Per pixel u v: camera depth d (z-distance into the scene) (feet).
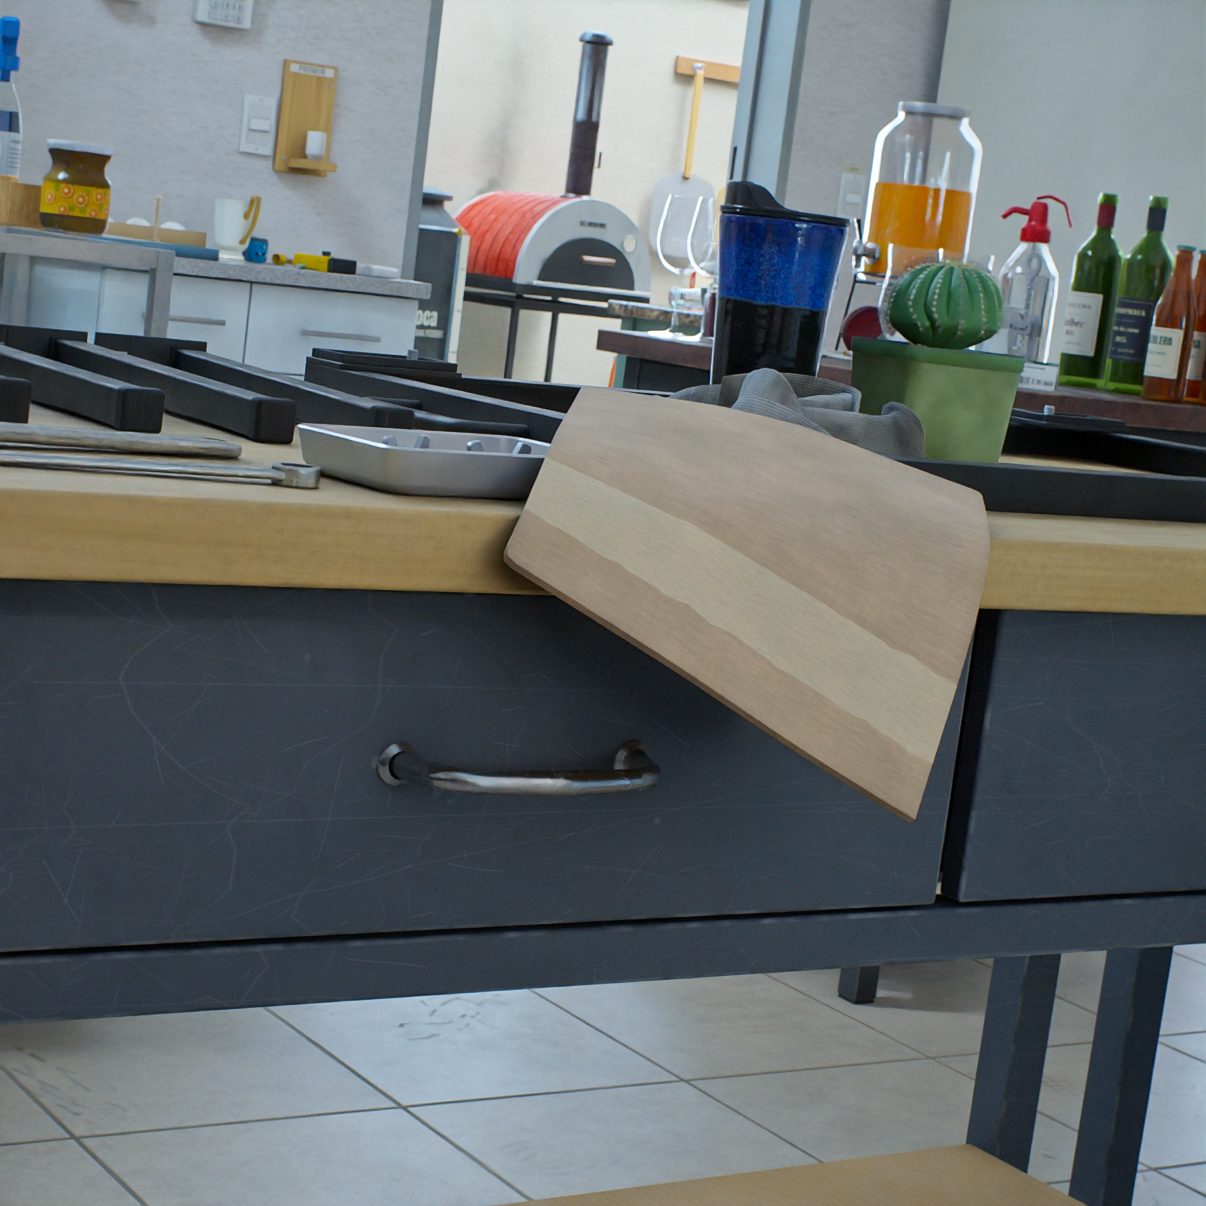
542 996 11.075
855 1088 10.300
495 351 32.748
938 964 12.359
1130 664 4.454
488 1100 9.642
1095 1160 7.049
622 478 3.735
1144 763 4.520
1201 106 17.698
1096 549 4.171
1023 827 4.393
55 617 3.378
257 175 16.990
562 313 30.536
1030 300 12.521
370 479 3.644
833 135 19.423
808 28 19.111
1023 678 4.326
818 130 19.340
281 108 16.940
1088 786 4.458
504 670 3.769
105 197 9.757
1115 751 4.476
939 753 4.257
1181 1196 9.478
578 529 3.591
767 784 4.075
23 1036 9.746
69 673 3.404
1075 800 4.447
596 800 3.903
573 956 3.954
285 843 3.629
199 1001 3.620
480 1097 9.661
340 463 3.704
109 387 4.144
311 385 4.663
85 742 3.436
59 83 16.155
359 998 3.762
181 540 3.305
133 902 3.520
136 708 3.466
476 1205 8.576
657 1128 9.548
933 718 3.710
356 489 3.643
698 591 3.627
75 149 9.655
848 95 19.425
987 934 4.416
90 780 3.450
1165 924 4.649
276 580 3.389
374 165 17.431
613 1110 9.691
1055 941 4.507
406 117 17.489
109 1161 8.584
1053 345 18.681
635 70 33.043
